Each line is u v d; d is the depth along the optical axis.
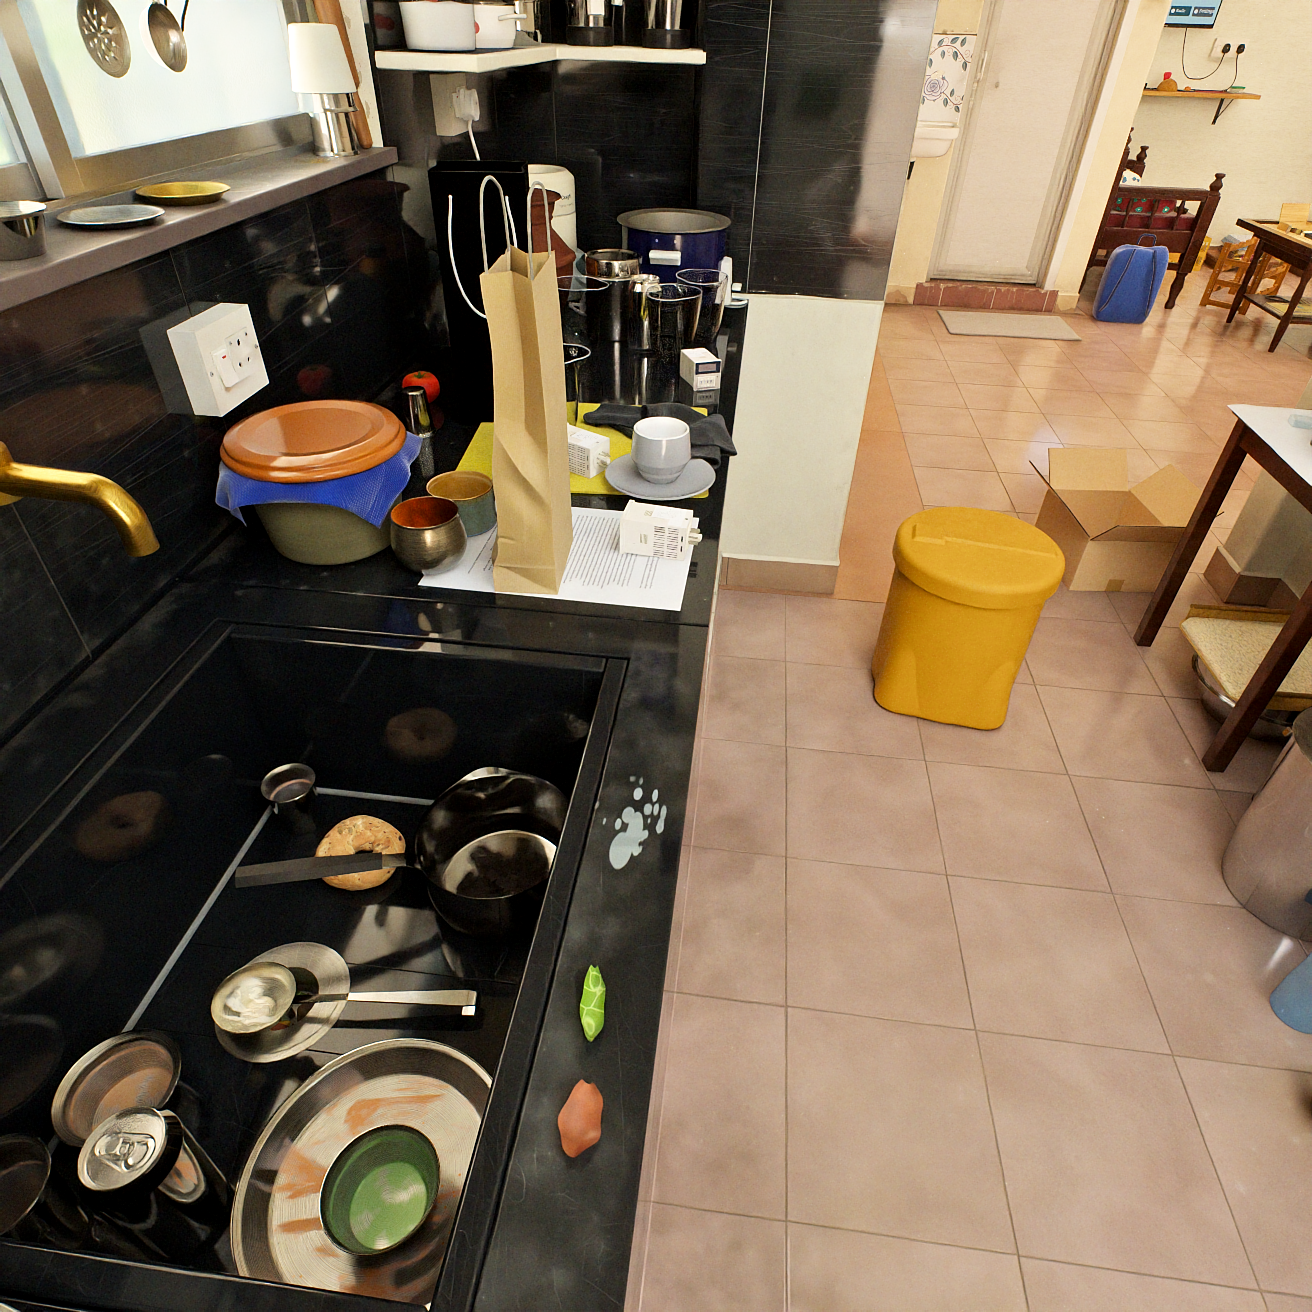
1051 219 4.418
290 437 0.893
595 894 0.602
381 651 0.830
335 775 0.958
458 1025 0.757
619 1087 0.495
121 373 0.806
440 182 1.066
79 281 0.735
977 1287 1.060
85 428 0.768
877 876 1.565
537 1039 0.521
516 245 1.115
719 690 1.983
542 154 1.853
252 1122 0.687
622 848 0.635
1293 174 5.417
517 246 1.119
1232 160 5.410
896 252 4.559
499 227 1.103
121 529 0.597
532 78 1.767
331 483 0.857
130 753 0.719
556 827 0.910
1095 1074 1.279
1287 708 1.744
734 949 1.435
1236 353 4.138
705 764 1.787
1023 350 4.095
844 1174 1.160
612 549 0.987
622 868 0.621
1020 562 1.721
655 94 1.758
